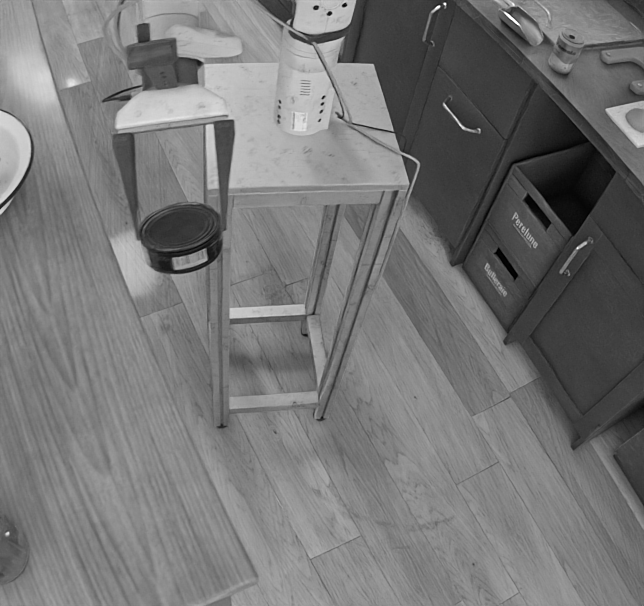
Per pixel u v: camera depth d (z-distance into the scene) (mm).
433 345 2178
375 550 1801
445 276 2330
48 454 781
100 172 2362
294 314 2001
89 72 2647
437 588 1762
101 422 816
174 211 701
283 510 1828
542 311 1942
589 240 1646
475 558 1822
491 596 1765
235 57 2802
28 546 714
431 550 1821
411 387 2088
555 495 1956
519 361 2193
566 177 2140
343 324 1501
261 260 2256
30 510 738
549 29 1649
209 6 2996
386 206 1159
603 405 1813
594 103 1527
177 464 804
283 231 2332
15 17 1227
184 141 2494
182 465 804
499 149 1861
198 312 2118
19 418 798
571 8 1744
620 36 1712
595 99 1537
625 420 2129
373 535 1824
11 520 726
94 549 729
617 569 1845
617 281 1620
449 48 1886
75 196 995
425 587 1760
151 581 721
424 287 2293
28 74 1132
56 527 734
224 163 683
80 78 2622
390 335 2175
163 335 2057
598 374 1803
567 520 1916
